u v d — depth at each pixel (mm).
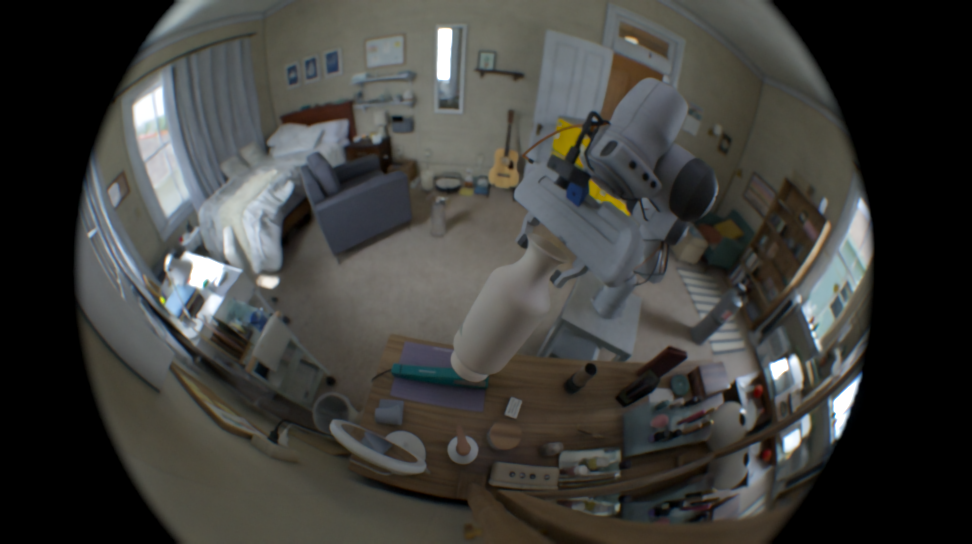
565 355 1374
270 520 88
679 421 479
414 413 624
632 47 1616
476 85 2382
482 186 3196
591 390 687
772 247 1419
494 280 332
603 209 250
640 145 214
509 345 341
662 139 208
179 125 929
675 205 264
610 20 1450
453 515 361
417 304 1878
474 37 1943
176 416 117
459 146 2990
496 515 138
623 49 1676
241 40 1175
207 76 1000
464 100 2536
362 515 225
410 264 2165
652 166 228
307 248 2242
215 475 88
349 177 2279
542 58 2025
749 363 1414
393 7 1644
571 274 283
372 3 1568
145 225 863
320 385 1348
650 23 1281
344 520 180
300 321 1661
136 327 93
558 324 1096
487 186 3215
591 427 602
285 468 282
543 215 313
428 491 471
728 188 2374
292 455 363
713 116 1786
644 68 3388
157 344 136
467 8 1671
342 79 2336
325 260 2139
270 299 1762
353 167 2245
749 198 1915
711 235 2224
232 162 2044
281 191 1824
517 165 3075
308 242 2308
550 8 1541
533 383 707
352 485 400
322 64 2136
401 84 2422
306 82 2290
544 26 1728
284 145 2297
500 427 537
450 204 2875
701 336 1603
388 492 456
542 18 1657
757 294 1768
